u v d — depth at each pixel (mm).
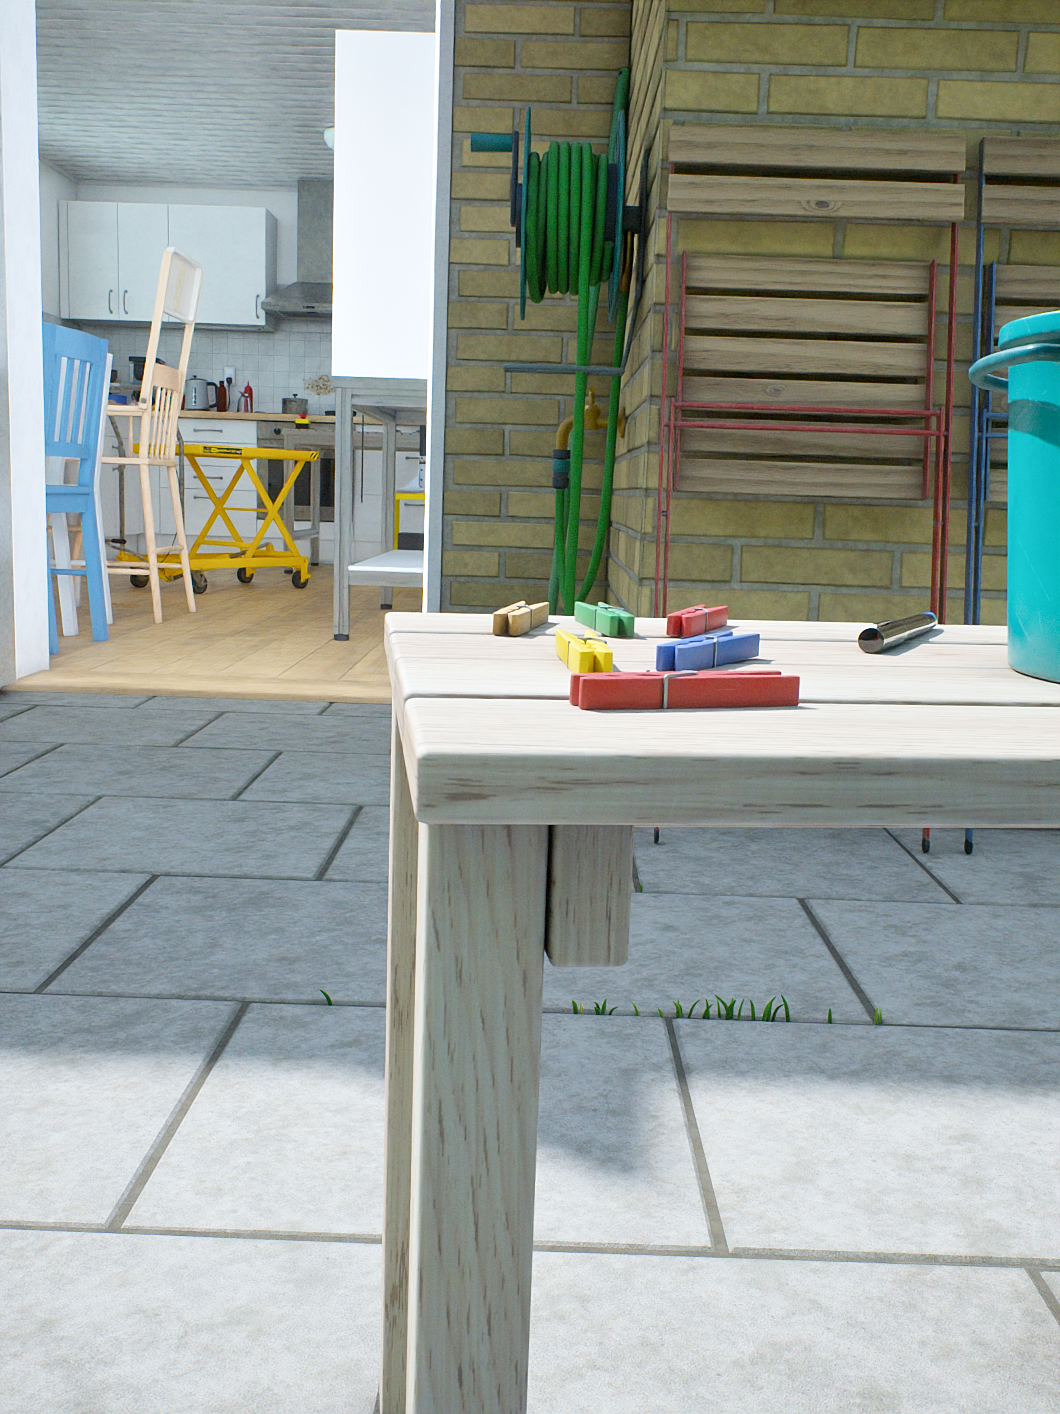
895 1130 1048
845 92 1904
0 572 2912
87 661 3545
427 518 2998
